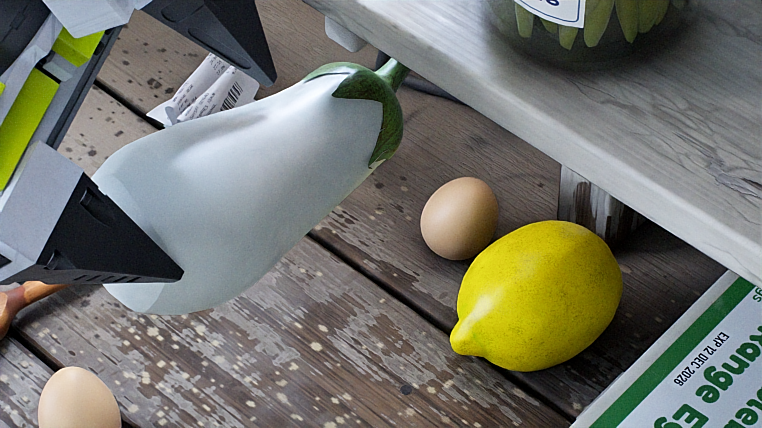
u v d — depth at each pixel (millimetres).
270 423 1026
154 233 753
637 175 689
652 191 686
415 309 1086
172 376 1049
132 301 772
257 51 793
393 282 1093
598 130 703
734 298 988
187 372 1051
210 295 773
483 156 1159
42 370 1053
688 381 952
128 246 733
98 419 982
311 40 1231
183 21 786
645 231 1115
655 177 687
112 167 769
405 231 1118
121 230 730
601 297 1012
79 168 713
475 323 1011
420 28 742
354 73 828
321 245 1114
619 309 1076
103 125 1182
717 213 674
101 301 1086
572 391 1038
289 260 1105
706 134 701
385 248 1110
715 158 693
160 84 1206
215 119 793
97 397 984
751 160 692
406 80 1196
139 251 737
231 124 789
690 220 679
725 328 974
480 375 1046
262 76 799
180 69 1215
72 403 977
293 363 1054
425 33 740
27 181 700
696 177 686
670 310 1075
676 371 956
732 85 718
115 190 761
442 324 1074
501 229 1118
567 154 710
